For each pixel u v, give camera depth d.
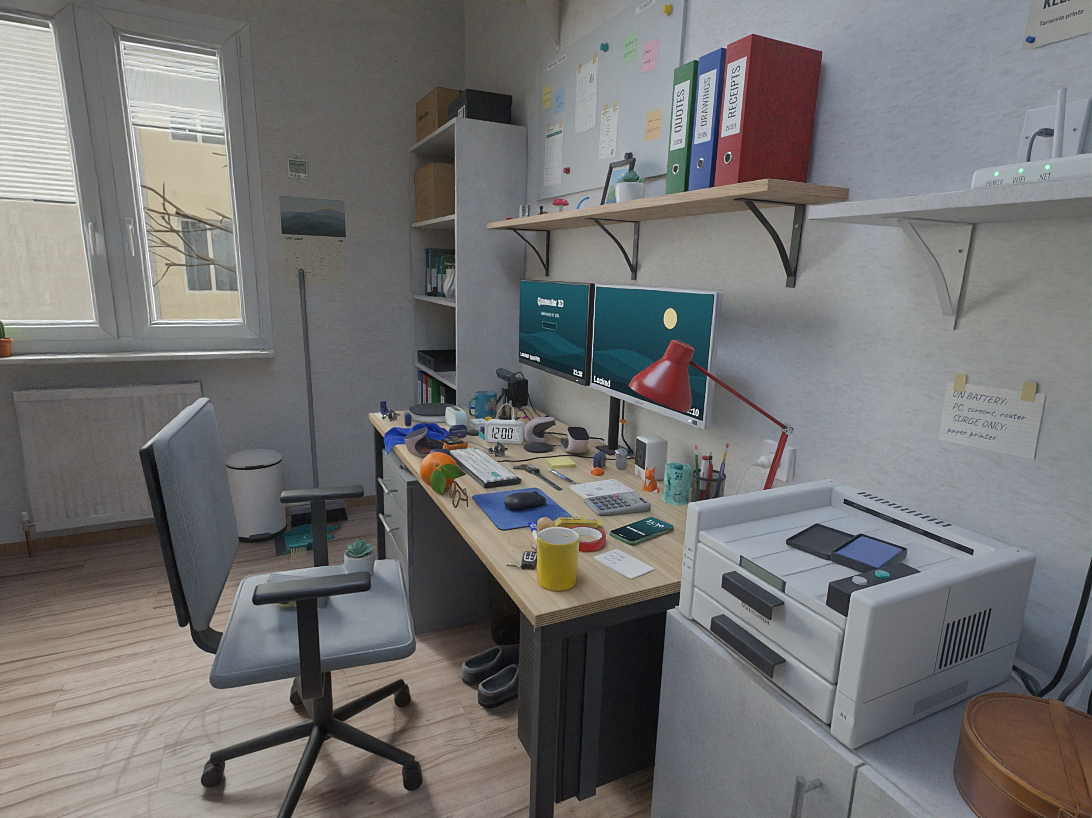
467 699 1.910
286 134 2.873
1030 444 0.973
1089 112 0.878
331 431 3.256
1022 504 0.991
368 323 3.220
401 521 2.209
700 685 1.046
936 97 1.067
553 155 2.321
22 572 2.601
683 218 1.690
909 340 1.138
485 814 1.513
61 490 2.692
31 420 2.593
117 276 2.707
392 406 3.372
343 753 1.688
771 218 1.411
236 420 3.041
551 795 1.161
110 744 1.701
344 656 1.384
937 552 0.984
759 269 1.454
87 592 2.459
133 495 2.812
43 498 2.670
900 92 1.123
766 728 0.912
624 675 1.234
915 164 1.106
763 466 1.410
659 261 1.800
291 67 2.826
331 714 1.640
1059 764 0.686
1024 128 0.944
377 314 3.230
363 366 3.256
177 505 1.219
